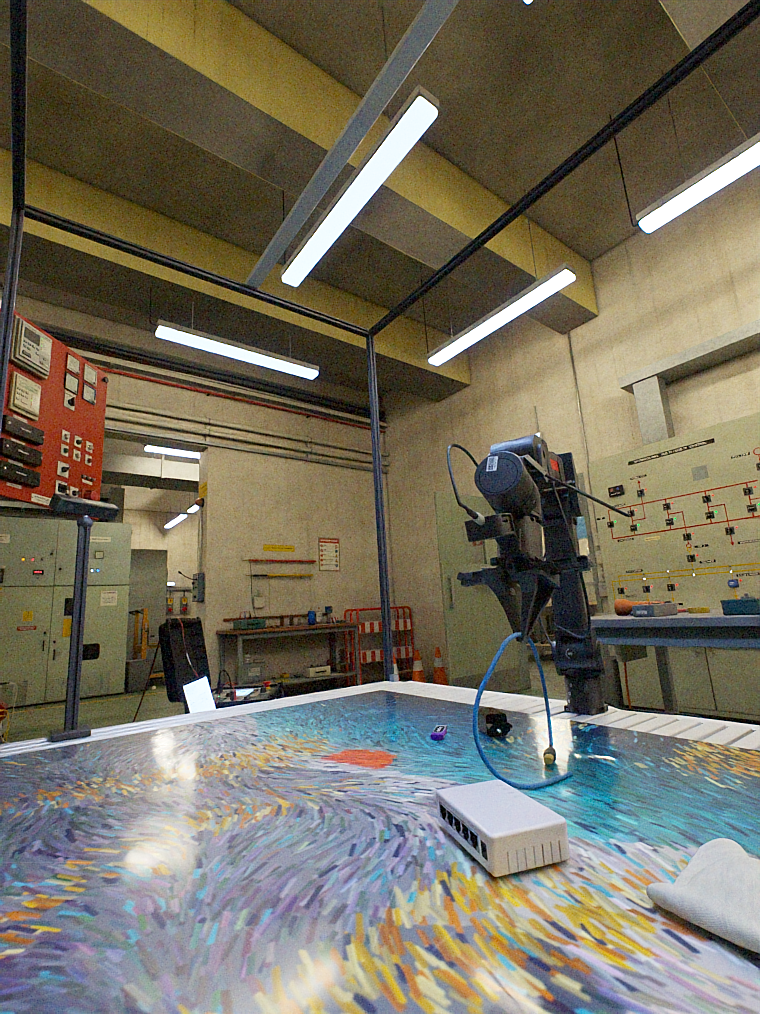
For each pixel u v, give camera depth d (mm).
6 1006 250
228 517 5687
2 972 275
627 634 1597
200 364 5804
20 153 893
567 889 323
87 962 279
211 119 2661
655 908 299
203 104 2582
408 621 6525
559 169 1002
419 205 3316
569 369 4930
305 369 4669
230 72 2549
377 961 267
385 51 2628
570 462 855
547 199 4044
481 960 263
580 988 240
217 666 5282
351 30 2793
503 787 429
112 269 3739
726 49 2460
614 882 328
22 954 289
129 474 6810
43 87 2998
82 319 5147
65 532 6480
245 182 3729
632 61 3038
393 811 464
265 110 2644
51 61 2347
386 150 2473
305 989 250
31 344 2277
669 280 4206
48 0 2119
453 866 360
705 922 270
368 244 4429
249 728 849
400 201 3265
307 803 496
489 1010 230
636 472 3868
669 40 2934
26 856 414
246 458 5974
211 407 5829
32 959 284
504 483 575
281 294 4552
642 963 254
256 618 5215
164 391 5524
